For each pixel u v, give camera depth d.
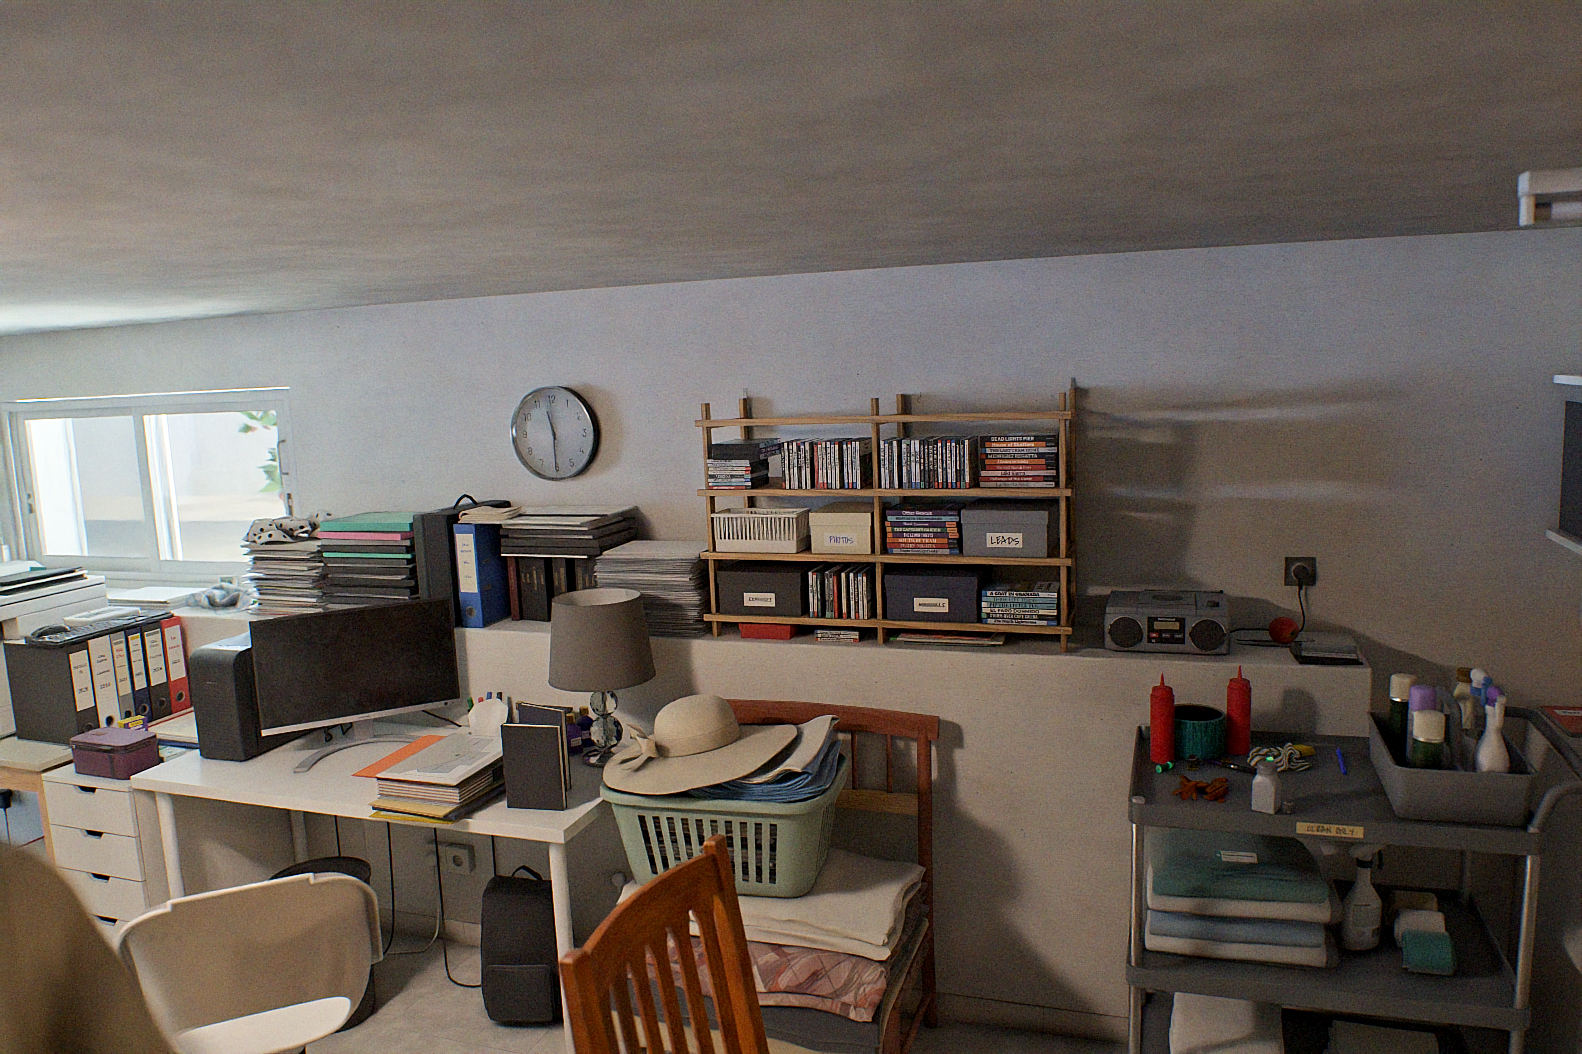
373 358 3.786
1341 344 2.815
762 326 3.315
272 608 3.668
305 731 3.405
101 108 0.991
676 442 3.463
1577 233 2.607
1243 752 2.565
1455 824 2.135
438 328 3.684
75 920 0.623
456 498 3.760
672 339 3.416
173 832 3.146
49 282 2.453
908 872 2.843
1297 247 2.815
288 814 3.685
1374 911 2.355
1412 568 2.838
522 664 3.342
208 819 3.371
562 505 3.609
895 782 3.007
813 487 3.017
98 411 4.316
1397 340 2.771
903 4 0.817
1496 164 1.638
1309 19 0.881
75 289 2.648
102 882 3.200
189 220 1.681
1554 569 2.730
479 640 3.381
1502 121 1.312
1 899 0.579
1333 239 2.766
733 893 1.907
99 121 1.038
